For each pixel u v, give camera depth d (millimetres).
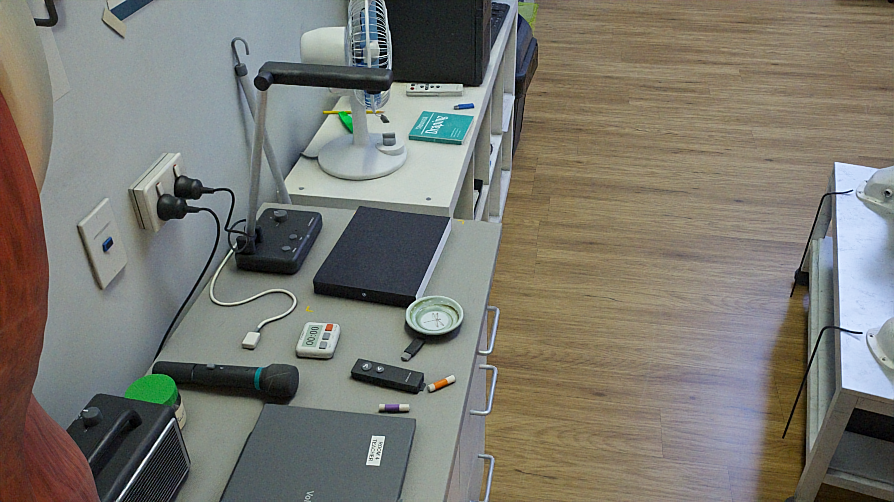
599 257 2943
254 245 1397
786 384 2394
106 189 1111
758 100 4052
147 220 1194
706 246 2993
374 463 1034
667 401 2343
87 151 1059
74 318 1065
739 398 2349
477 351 1271
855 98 4058
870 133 3737
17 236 136
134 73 1154
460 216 2124
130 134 1158
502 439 2231
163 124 1249
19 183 133
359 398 1157
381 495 993
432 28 2069
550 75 4347
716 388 2384
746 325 2619
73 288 1057
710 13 5151
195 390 1174
